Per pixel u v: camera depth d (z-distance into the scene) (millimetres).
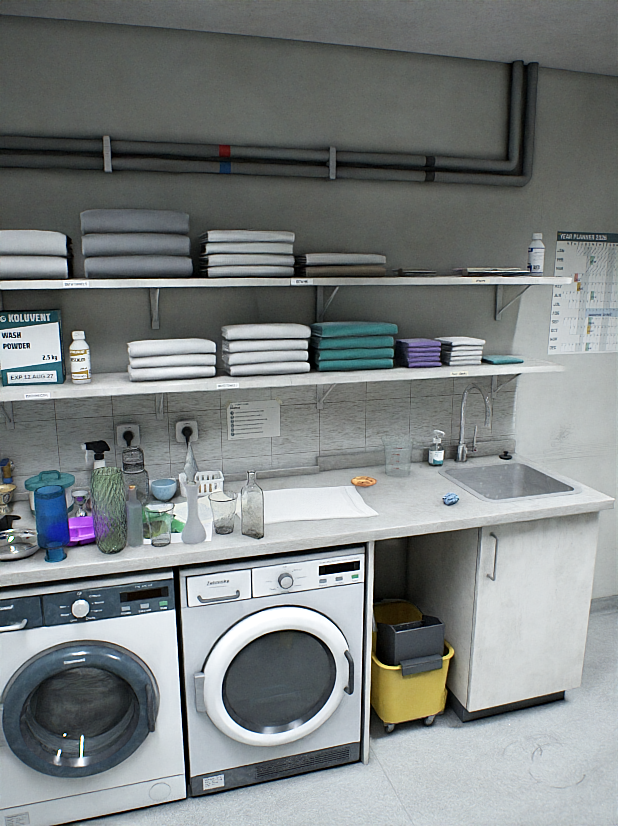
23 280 1966
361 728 2292
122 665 1907
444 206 2598
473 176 2554
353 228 2510
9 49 2053
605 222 2831
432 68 2465
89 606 1881
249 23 2140
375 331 2366
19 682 1835
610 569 3272
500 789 2179
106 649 1905
